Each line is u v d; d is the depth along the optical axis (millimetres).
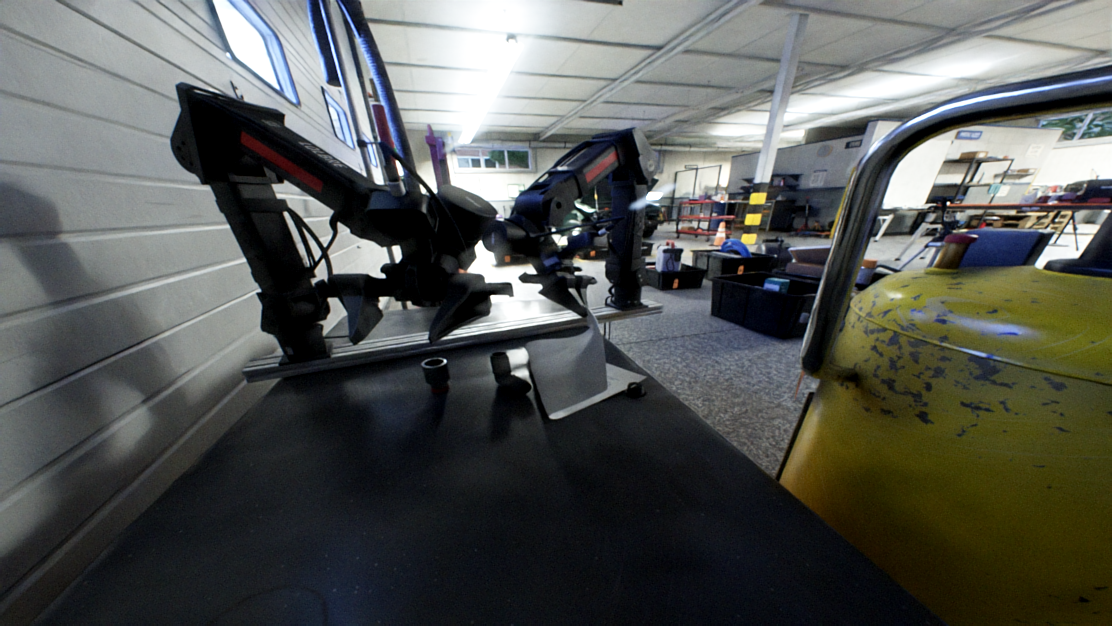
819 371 320
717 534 290
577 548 280
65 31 514
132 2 665
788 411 1209
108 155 545
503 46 4451
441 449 400
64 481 405
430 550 282
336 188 387
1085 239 5655
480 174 11783
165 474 536
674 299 2658
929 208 3689
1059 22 4991
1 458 356
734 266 2959
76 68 520
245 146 405
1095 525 256
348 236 1932
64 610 246
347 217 395
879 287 380
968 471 295
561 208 557
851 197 245
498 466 372
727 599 242
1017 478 274
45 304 422
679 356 1664
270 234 490
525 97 7796
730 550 276
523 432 427
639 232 745
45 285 425
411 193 291
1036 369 248
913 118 209
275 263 500
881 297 362
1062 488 259
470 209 345
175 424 571
